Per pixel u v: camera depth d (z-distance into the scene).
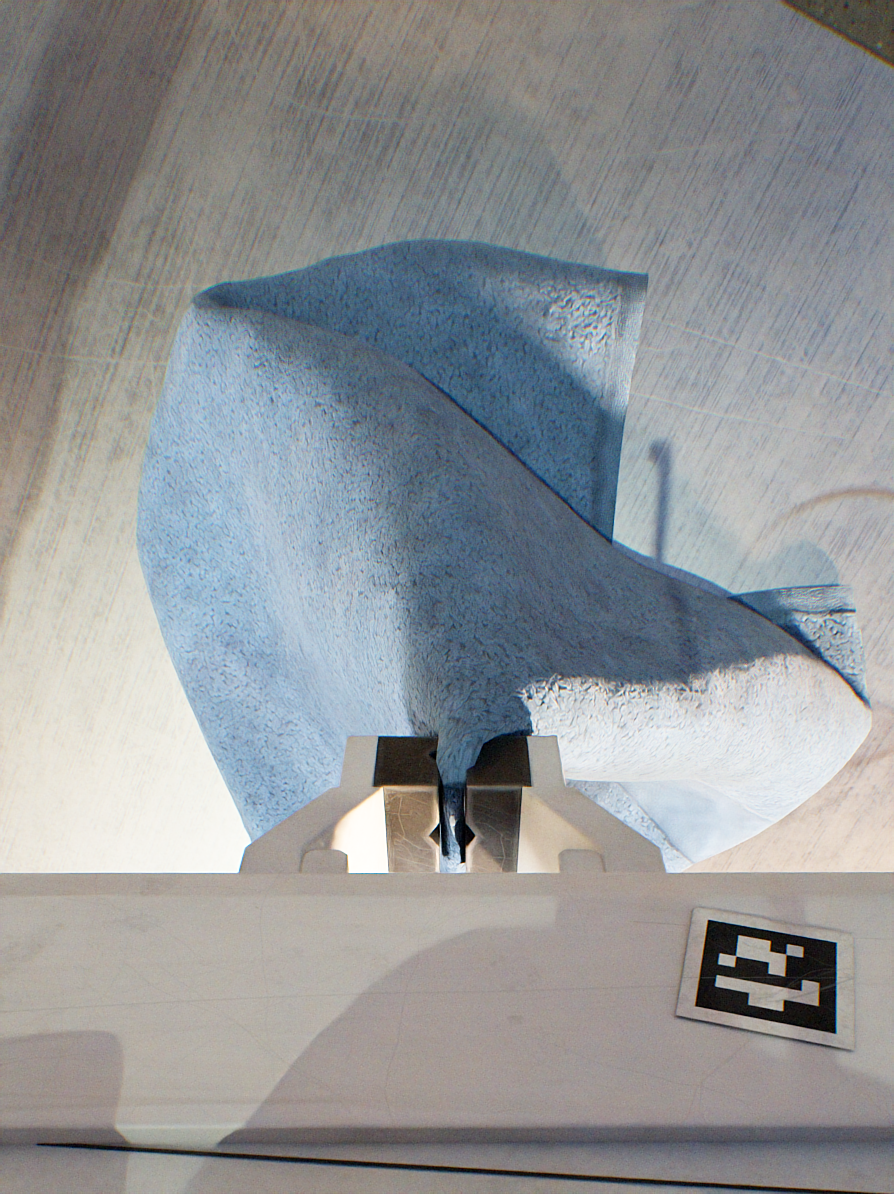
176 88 0.248
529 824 0.139
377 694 0.182
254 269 0.263
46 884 0.107
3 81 0.248
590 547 0.222
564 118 0.248
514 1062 0.088
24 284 0.265
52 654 0.299
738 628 0.222
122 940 0.100
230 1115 0.084
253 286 0.243
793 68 0.241
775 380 0.267
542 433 0.251
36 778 0.312
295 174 0.255
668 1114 0.084
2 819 0.317
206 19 0.242
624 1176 0.083
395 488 0.181
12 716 0.306
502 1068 0.088
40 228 0.261
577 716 0.161
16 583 0.293
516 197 0.255
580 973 0.097
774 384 0.267
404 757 0.143
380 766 0.141
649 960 0.098
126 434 0.278
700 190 0.252
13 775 0.312
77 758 0.310
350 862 0.136
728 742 0.210
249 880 0.108
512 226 0.257
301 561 0.210
